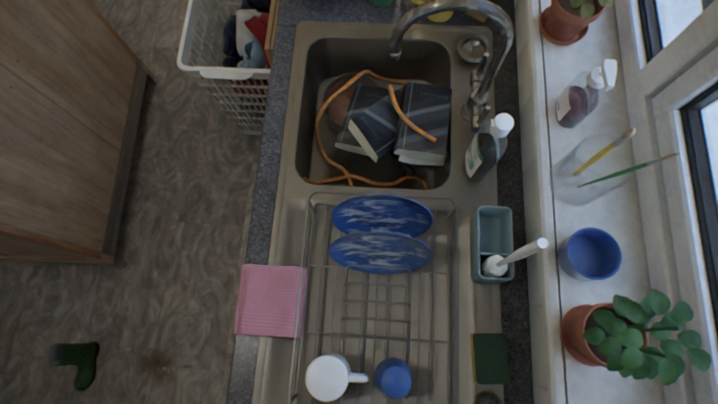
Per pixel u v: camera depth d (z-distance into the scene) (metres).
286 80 1.061
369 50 1.130
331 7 1.117
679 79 0.724
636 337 0.543
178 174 1.984
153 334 1.787
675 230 0.715
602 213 0.796
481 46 1.055
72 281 1.861
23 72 1.299
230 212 1.924
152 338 1.783
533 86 0.879
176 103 2.088
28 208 1.326
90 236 1.625
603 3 0.769
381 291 0.914
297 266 0.935
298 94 1.047
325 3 1.121
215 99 1.657
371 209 0.826
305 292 0.899
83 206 1.582
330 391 0.754
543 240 0.621
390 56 0.813
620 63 0.881
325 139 1.196
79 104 1.553
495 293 0.898
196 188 1.962
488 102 1.022
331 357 0.772
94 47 1.632
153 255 1.881
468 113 0.990
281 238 0.948
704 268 0.666
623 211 0.795
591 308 0.664
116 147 1.784
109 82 1.730
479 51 1.052
